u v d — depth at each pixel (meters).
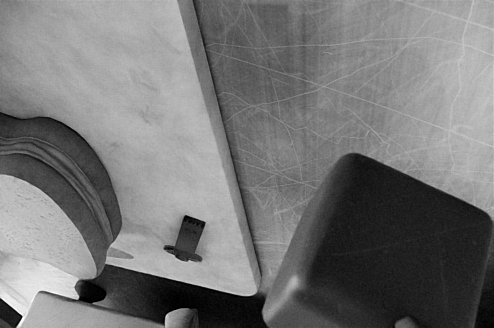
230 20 0.175
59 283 0.502
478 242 0.068
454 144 0.191
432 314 0.063
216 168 0.232
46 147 0.231
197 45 0.181
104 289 0.474
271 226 0.283
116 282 0.446
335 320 0.063
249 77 0.195
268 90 0.197
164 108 0.207
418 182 0.071
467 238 0.068
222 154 0.226
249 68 0.191
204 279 0.347
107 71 0.199
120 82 0.202
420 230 0.067
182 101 0.200
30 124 0.237
